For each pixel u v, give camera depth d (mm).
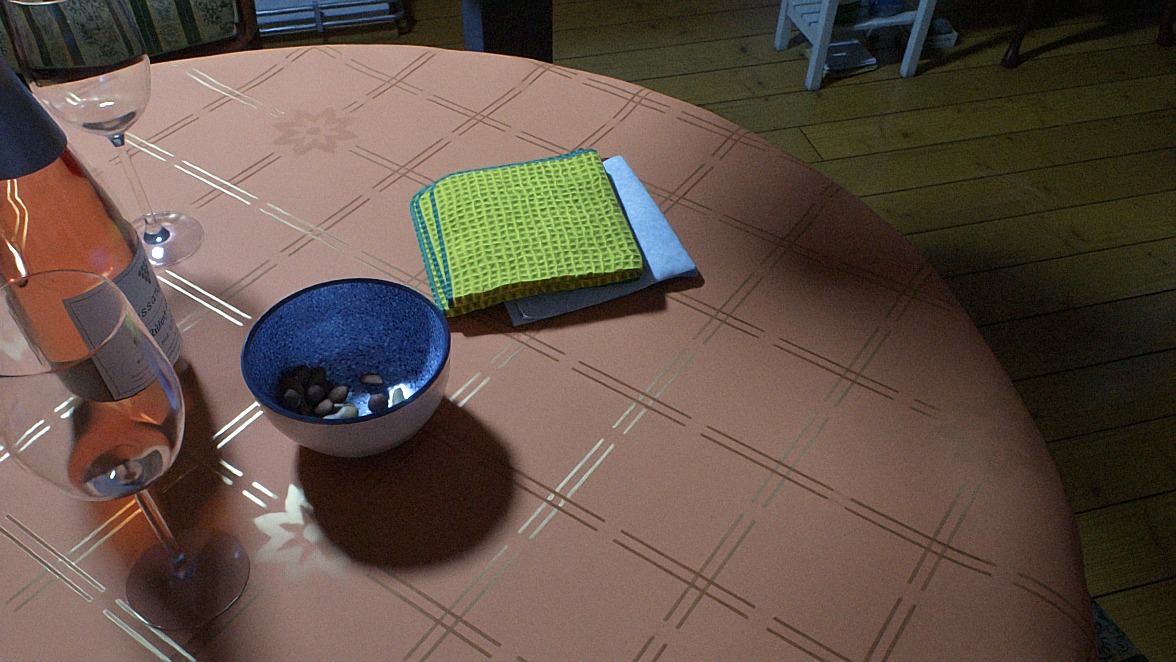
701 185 817
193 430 634
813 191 806
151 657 529
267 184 809
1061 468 1605
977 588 559
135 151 837
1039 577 559
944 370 677
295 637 538
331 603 552
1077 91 2378
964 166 2164
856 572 570
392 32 2484
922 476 617
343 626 542
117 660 527
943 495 607
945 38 2487
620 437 635
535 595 557
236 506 595
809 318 712
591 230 730
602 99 897
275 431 634
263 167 825
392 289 629
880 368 680
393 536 582
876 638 542
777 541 584
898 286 732
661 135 865
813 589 562
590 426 641
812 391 665
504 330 699
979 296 1881
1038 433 643
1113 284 1910
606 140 859
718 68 2424
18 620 542
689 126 868
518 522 590
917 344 695
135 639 535
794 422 646
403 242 762
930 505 602
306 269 740
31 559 568
